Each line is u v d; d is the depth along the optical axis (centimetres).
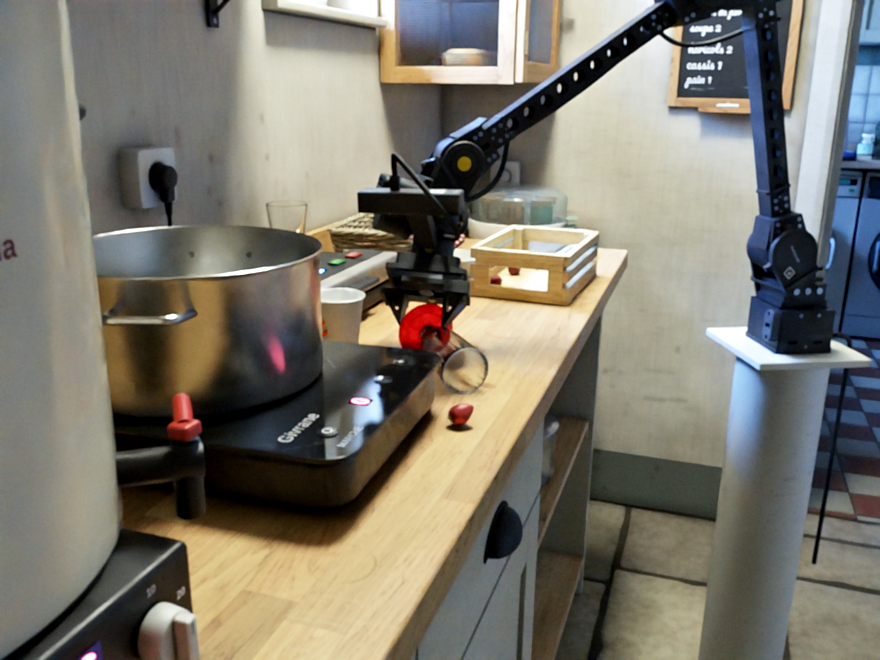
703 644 141.5
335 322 106.0
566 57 218.9
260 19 139.3
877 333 410.4
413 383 80.9
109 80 106.6
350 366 85.6
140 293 67.7
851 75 211.6
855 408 324.6
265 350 73.0
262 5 139.5
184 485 49.3
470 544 69.6
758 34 109.3
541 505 151.0
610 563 217.9
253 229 91.3
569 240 154.6
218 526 66.2
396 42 187.2
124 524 66.3
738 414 127.4
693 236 220.7
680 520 239.7
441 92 232.3
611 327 234.9
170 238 90.6
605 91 218.0
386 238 147.7
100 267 85.6
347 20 164.8
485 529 85.1
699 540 229.3
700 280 223.2
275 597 57.2
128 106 110.6
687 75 209.2
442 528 66.4
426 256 104.8
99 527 43.7
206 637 53.0
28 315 36.4
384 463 75.3
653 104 214.9
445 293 103.0
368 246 149.2
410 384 80.7
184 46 120.6
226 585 58.5
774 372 121.2
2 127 34.0
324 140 166.7
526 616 115.6
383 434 73.6
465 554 68.3
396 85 200.1
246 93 137.7
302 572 60.2
